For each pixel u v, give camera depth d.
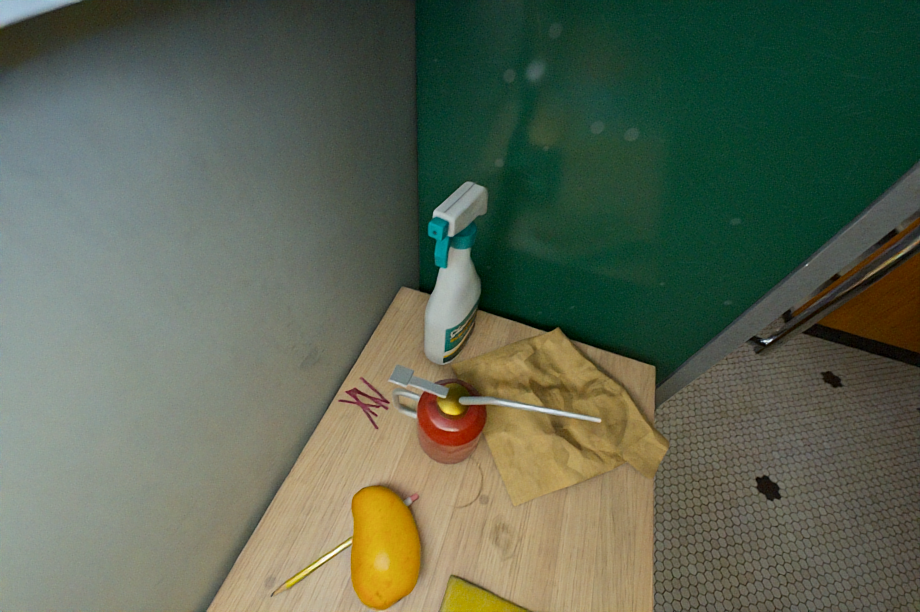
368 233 0.470
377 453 0.466
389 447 0.471
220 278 0.264
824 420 1.520
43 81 0.146
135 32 0.171
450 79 0.438
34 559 0.200
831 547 1.241
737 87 0.355
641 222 0.490
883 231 0.406
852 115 0.341
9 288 0.156
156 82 0.186
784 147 0.377
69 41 0.149
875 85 0.320
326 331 0.444
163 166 0.202
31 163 0.151
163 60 0.186
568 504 0.444
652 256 0.523
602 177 0.463
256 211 0.277
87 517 0.224
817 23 0.306
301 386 0.427
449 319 0.457
